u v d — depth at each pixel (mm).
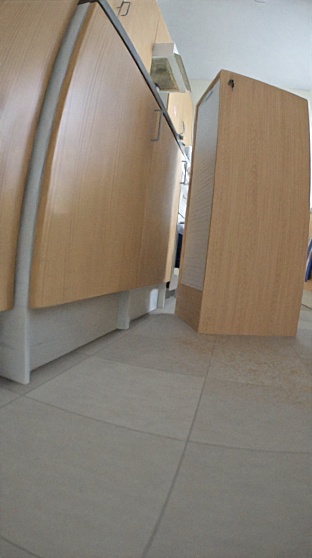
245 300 1234
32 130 497
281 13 1761
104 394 572
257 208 1216
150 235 1229
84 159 637
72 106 546
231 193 1193
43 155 527
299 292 1276
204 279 1204
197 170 1485
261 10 1812
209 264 1198
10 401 470
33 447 355
